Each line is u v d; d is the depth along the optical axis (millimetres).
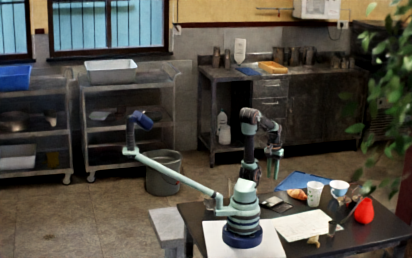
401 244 2292
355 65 5112
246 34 4941
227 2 4788
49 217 3799
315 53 5109
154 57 4754
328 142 5448
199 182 4466
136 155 1999
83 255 3340
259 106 4664
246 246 2115
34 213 3845
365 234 2257
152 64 4770
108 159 4509
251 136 2037
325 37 5198
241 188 2089
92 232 3625
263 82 4598
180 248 2819
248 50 5001
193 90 4975
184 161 4893
